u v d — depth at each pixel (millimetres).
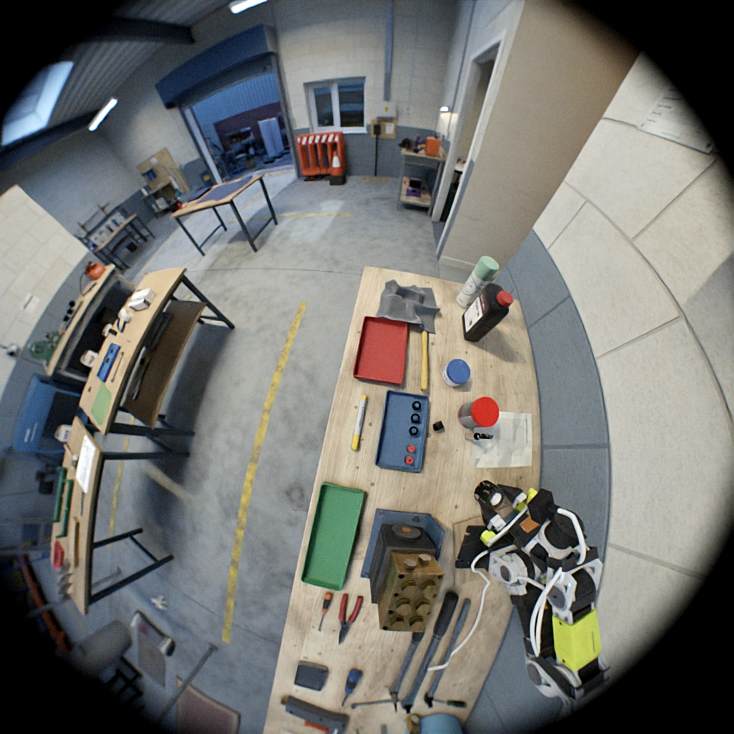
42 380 627
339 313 1695
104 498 913
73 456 424
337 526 370
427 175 2615
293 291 1831
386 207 2516
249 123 4359
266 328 1668
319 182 3143
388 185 2955
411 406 486
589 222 254
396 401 493
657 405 112
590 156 174
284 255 2087
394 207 2517
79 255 953
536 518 163
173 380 1492
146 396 960
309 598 280
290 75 1388
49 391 680
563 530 133
